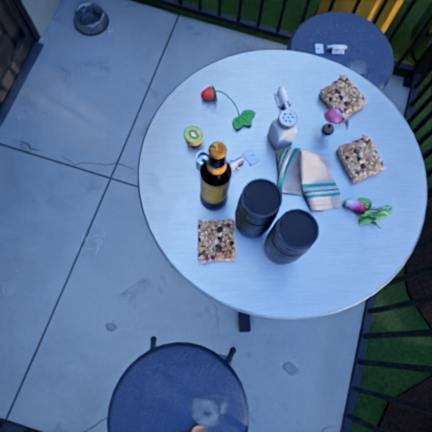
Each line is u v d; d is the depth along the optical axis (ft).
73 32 7.509
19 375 5.822
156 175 3.041
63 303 6.119
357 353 5.677
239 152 3.113
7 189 6.610
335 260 2.891
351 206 2.953
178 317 6.103
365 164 3.047
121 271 6.278
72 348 5.941
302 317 2.771
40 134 6.905
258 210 2.428
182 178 3.039
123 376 3.559
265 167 3.083
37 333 5.988
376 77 4.477
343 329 6.118
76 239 6.404
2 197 6.569
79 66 7.308
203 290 2.805
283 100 3.190
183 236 2.911
